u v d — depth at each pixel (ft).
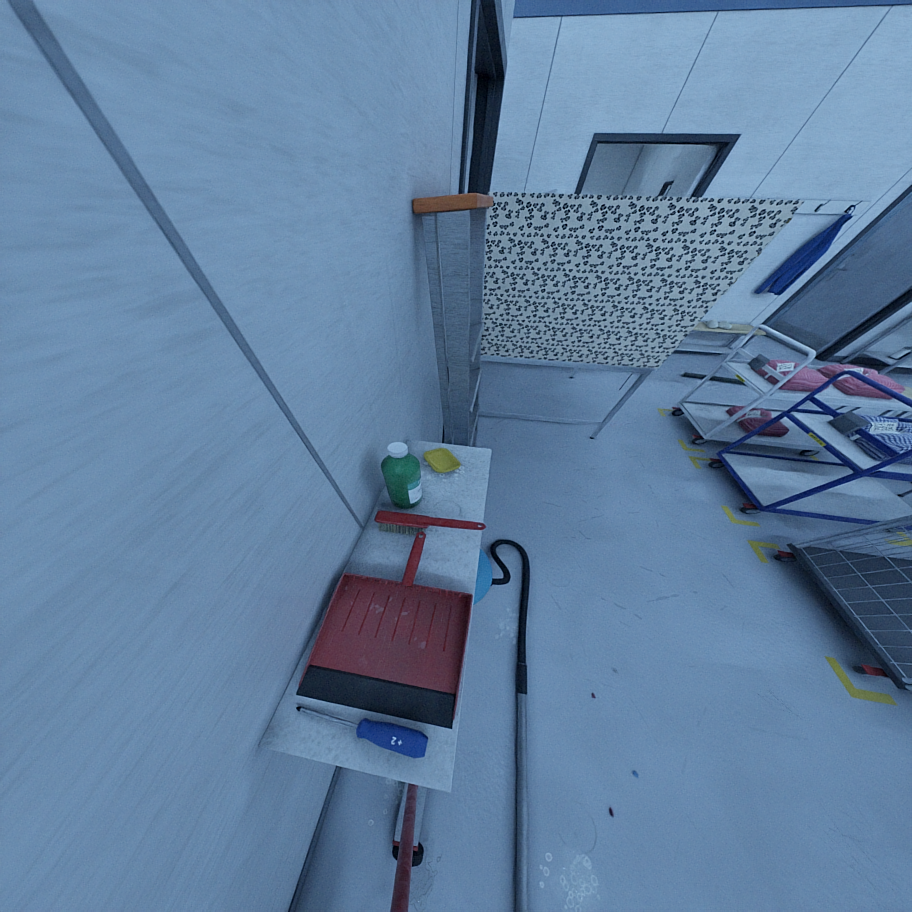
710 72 6.684
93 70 0.411
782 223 3.519
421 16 1.337
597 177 15.780
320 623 1.651
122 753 0.669
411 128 1.486
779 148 7.456
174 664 0.757
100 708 0.601
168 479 0.639
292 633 1.376
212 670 0.900
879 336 10.801
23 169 0.371
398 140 1.373
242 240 0.692
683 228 3.685
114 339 0.497
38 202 0.388
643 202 3.524
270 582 1.108
